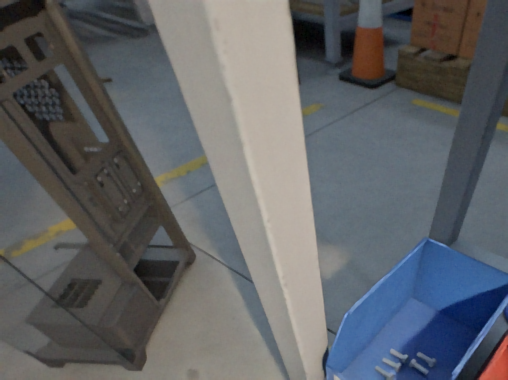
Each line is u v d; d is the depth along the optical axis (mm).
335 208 1063
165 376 709
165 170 1182
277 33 150
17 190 1100
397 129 1388
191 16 132
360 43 1562
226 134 171
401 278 437
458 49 1474
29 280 466
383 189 1129
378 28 1520
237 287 860
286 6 147
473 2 1331
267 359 736
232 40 137
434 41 1500
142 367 716
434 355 467
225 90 149
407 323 499
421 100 1563
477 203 1088
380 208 1066
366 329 434
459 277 439
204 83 154
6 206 1049
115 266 652
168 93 1576
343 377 382
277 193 202
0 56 551
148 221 805
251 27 140
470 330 493
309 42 2055
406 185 1144
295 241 242
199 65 148
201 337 768
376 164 1223
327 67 1804
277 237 224
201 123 177
